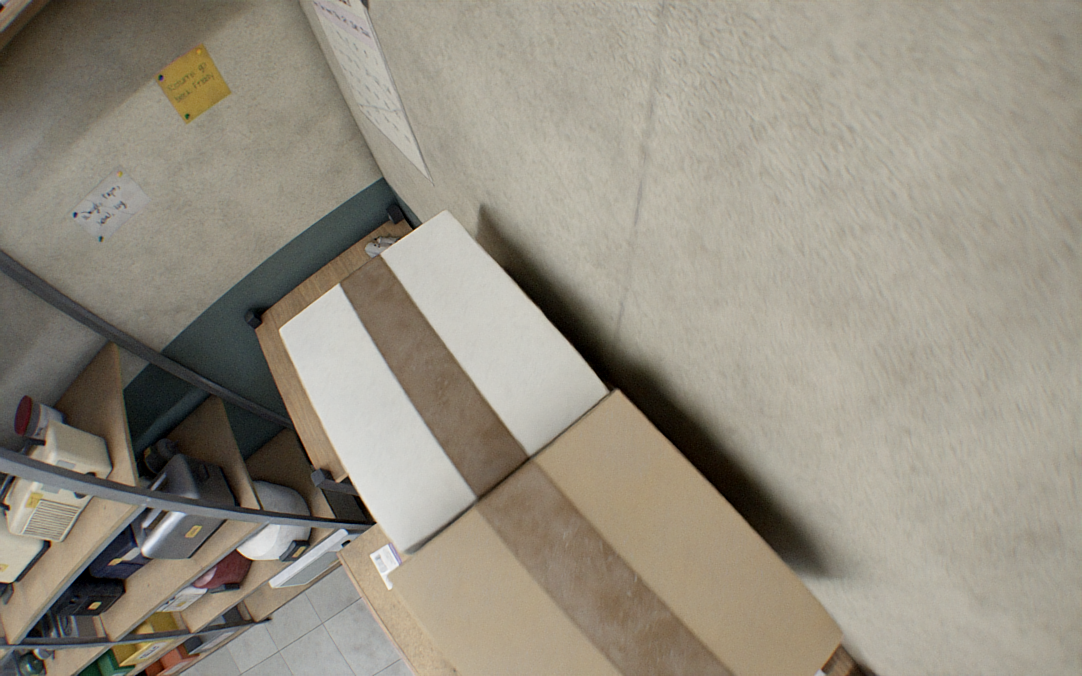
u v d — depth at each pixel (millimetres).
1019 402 84
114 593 768
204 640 1448
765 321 189
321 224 970
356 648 1557
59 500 474
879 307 125
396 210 1045
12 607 428
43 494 436
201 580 1027
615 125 189
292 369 930
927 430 129
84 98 387
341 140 839
